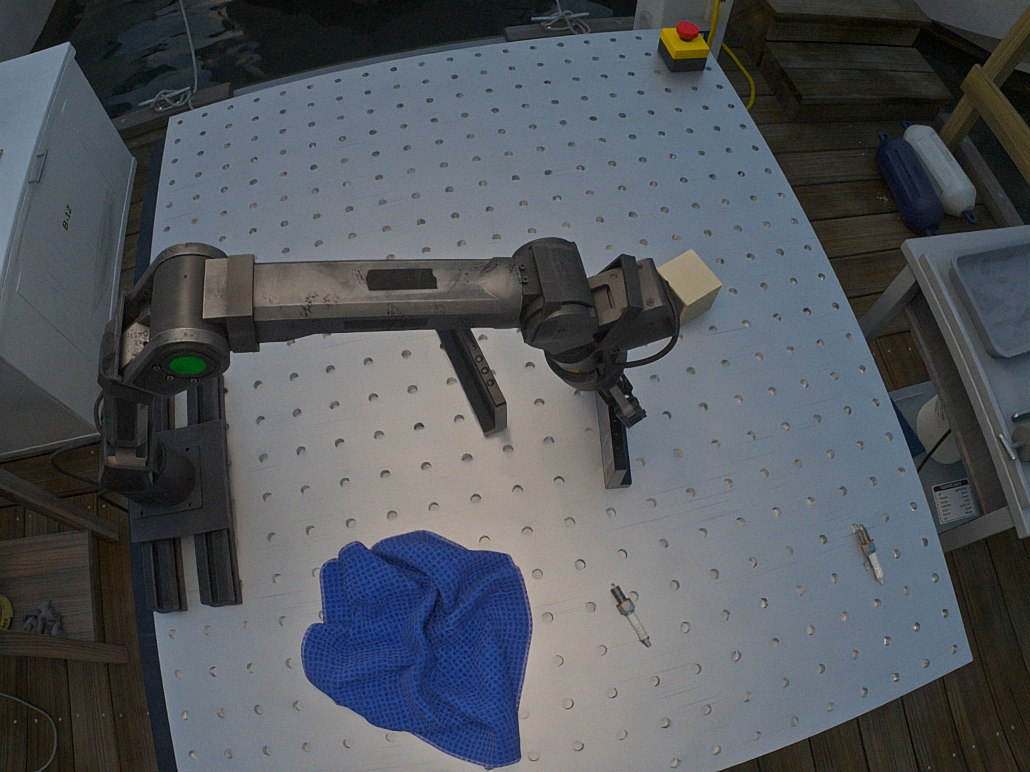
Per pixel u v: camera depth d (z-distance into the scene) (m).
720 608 0.733
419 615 0.693
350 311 0.452
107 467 0.559
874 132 2.198
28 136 1.410
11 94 1.492
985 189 2.047
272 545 0.761
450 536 0.769
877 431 0.820
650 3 1.998
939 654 0.694
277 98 1.069
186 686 0.685
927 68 2.174
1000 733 1.350
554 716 0.685
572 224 0.949
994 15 2.445
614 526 0.774
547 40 1.125
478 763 0.648
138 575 0.742
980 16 2.498
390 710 0.674
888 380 1.776
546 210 0.959
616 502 0.786
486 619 0.715
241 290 0.428
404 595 0.729
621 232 0.944
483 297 0.483
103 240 1.822
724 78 1.092
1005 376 0.837
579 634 0.723
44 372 1.398
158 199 0.981
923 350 1.017
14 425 1.503
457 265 0.489
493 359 0.861
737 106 1.061
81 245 1.669
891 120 2.246
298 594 0.738
